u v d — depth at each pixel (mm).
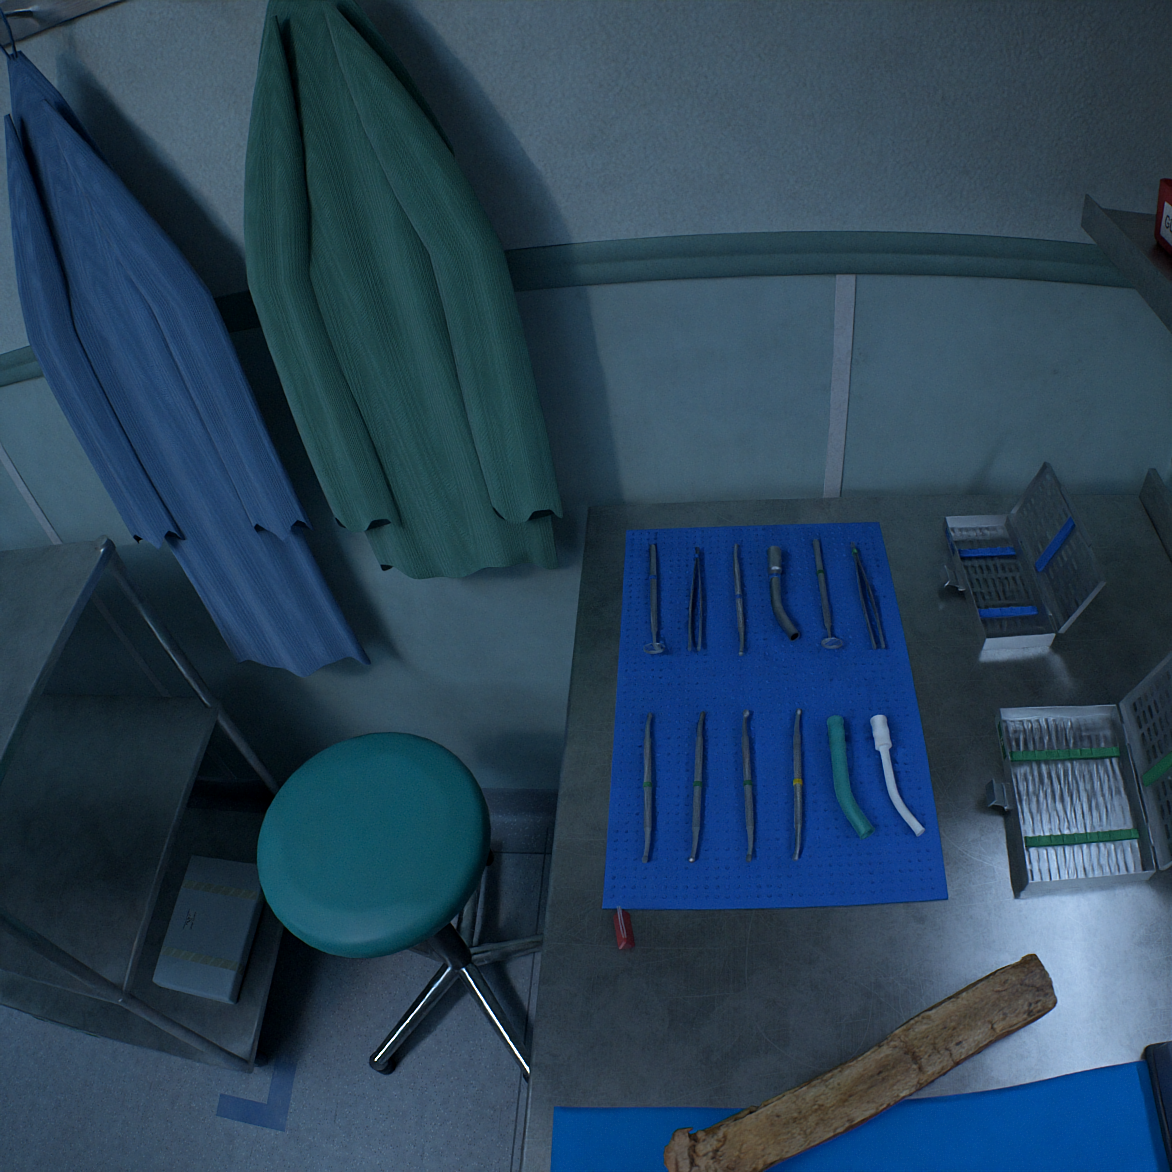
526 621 1314
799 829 722
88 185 717
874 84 680
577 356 956
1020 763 735
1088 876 645
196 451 1002
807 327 899
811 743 785
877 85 681
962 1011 559
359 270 810
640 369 963
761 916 684
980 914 648
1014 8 592
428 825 1103
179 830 1695
